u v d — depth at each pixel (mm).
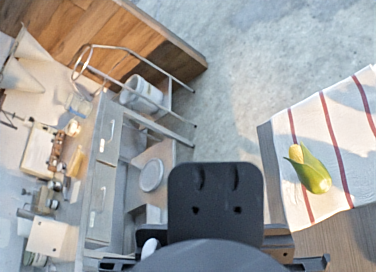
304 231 618
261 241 137
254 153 1910
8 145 1912
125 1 2142
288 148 732
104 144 1703
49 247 1412
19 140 1989
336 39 1739
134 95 2246
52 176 1948
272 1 2340
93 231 1428
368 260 493
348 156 606
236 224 138
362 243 515
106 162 1663
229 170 142
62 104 2388
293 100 1833
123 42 2369
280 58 2046
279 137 764
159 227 212
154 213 1972
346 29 1704
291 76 1914
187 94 2728
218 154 2148
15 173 1877
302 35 1966
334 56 1710
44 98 2278
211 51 2712
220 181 141
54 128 2247
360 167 576
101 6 2065
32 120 2050
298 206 651
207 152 2241
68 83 2515
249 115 2068
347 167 599
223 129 2208
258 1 2479
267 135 798
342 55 1668
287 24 2114
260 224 138
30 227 1649
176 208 141
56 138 1996
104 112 1797
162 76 2721
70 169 1611
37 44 2125
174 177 142
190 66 2618
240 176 140
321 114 694
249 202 139
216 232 139
